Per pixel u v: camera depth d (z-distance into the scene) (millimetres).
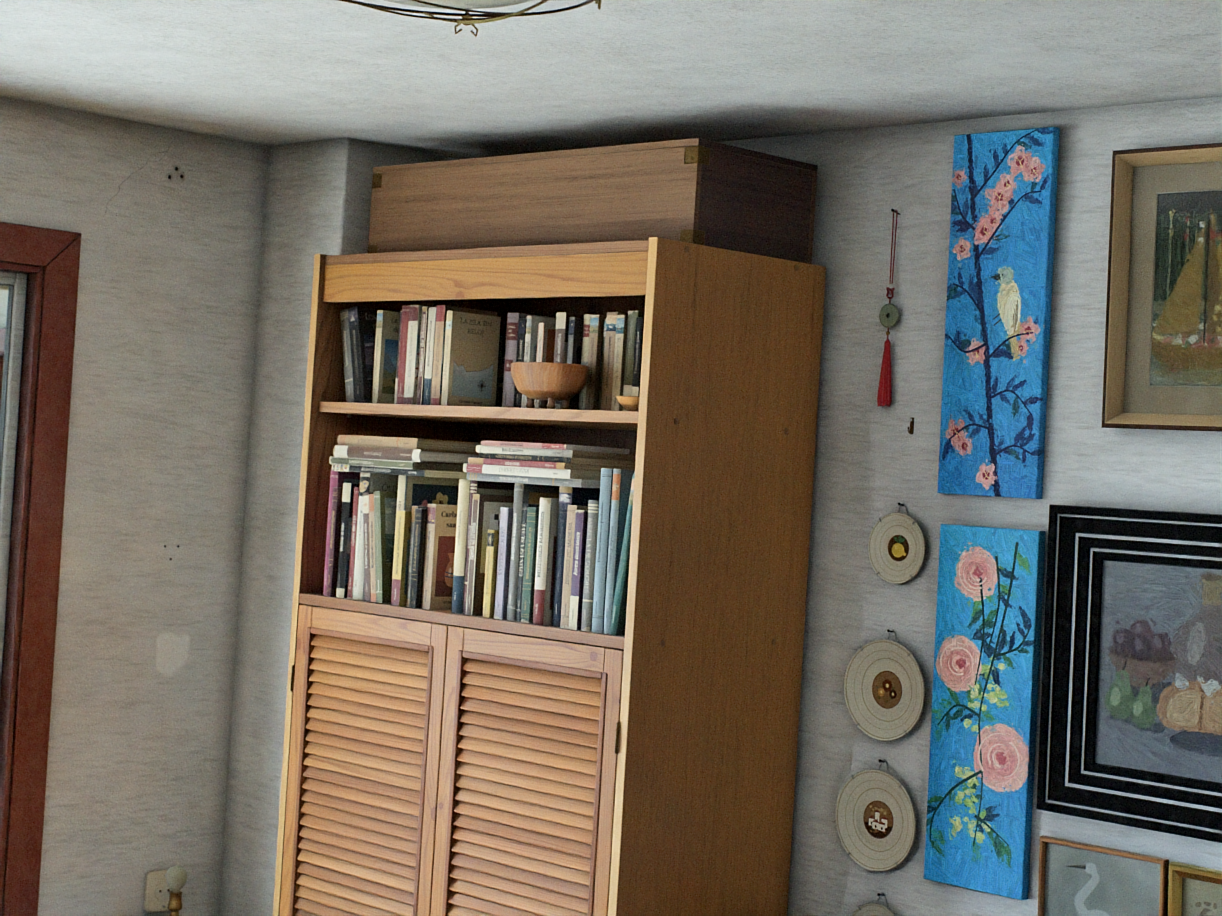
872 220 3704
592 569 3547
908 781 3588
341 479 4054
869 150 3717
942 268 3593
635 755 3459
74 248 4059
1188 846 3216
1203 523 3171
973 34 2914
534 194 3819
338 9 3005
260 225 4370
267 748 4273
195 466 4281
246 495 4368
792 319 3694
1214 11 2694
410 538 3884
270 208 4360
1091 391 3376
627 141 4031
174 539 4252
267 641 4291
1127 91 3248
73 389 4082
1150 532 3240
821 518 3750
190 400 4267
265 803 4268
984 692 3460
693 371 3524
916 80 3263
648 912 3493
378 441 3958
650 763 3485
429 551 3849
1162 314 3277
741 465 3615
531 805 3608
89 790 4137
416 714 3833
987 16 2800
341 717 3977
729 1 2805
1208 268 3224
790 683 3724
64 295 4047
